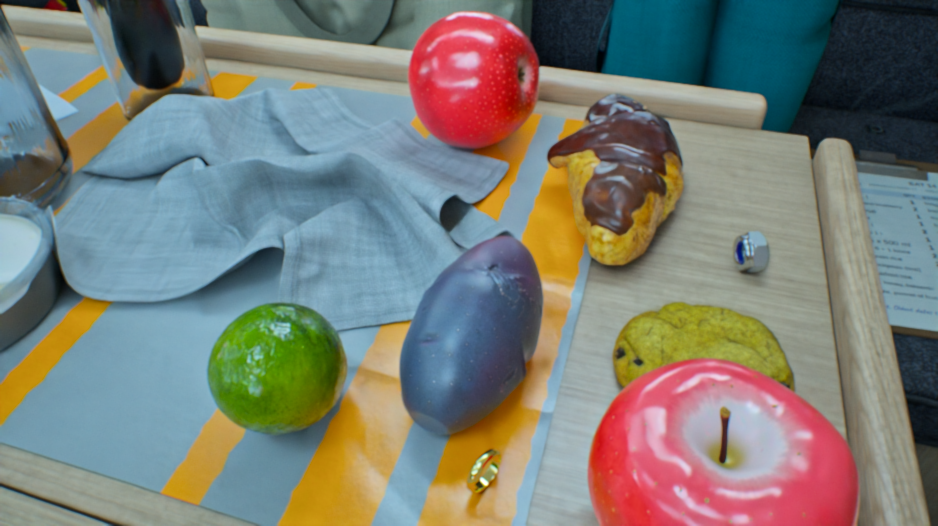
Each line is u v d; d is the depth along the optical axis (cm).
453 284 27.4
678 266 36.1
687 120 47.0
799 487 18.9
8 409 29.7
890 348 29.5
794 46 54.1
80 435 28.6
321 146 42.7
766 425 21.0
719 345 30.0
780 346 30.5
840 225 35.9
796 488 18.9
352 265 35.6
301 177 37.1
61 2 125.7
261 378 24.5
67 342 32.5
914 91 97.1
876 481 25.0
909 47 93.8
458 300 26.9
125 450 28.1
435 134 41.7
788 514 18.4
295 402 25.1
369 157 39.1
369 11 77.2
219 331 33.0
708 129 46.2
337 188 39.1
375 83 51.6
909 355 64.6
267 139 44.5
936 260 73.4
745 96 45.9
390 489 26.7
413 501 26.3
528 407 29.5
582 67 109.4
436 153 43.9
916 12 91.1
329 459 27.7
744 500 18.8
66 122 47.8
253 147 43.0
